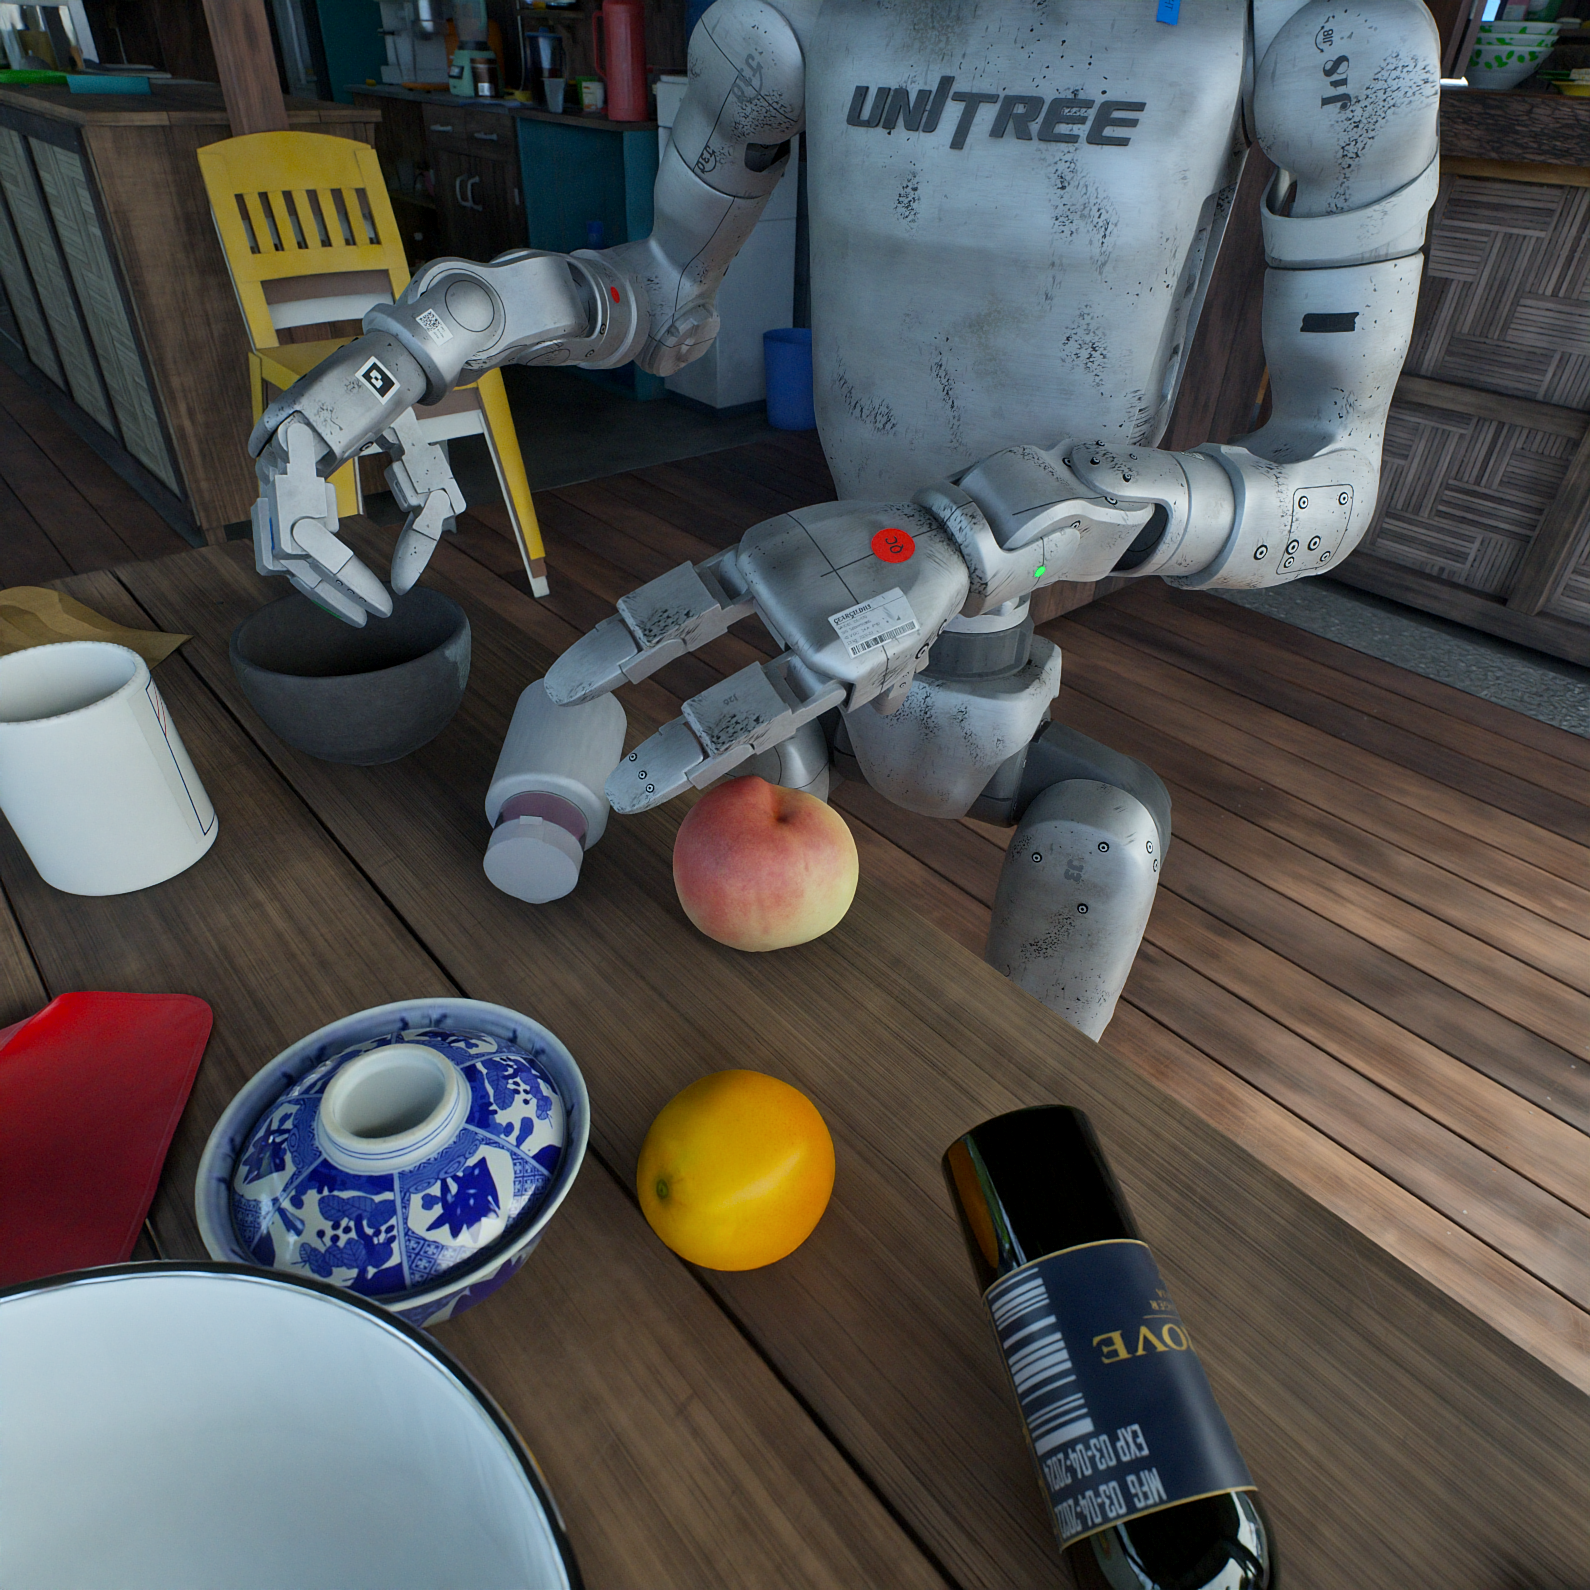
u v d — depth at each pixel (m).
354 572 0.522
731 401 3.679
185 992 0.468
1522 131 1.874
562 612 2.440
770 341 3.477
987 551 0.442
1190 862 1.767
